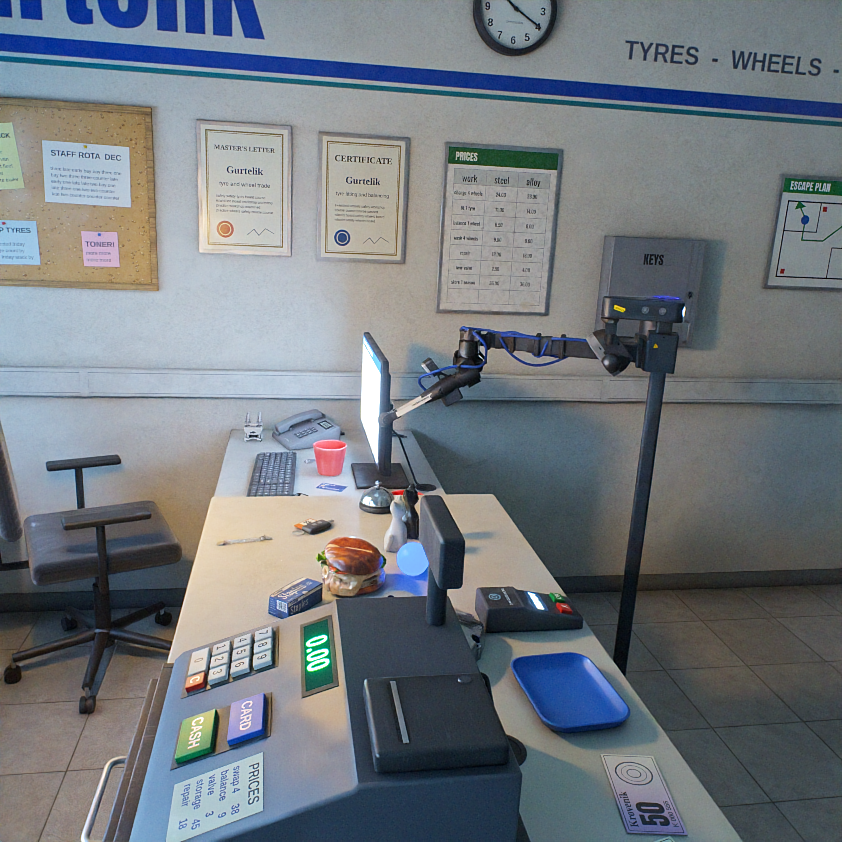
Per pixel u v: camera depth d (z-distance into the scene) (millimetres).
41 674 2624
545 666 1162
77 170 2626
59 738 2317
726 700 2672
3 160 2583
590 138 2890
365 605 943
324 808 645
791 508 3467
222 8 2580
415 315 2960
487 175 2851
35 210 2639
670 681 2768
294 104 2694
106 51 2559
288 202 2764
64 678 2608
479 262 2932
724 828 872
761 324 3204
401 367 3005
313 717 752
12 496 2247
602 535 3347
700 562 3464
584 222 2970
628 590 2099
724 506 3407
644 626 3141
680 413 3252
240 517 1679
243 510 1719
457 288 2945
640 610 3271
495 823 678
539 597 1316
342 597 1352
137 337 2816
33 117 2564
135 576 3055
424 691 741
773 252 3114
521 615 1257
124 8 2535
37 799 2078
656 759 980
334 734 720
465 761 667
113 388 2802
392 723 692
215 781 702
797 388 3255
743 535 3463
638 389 3138
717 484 3372
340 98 2713
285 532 1613
